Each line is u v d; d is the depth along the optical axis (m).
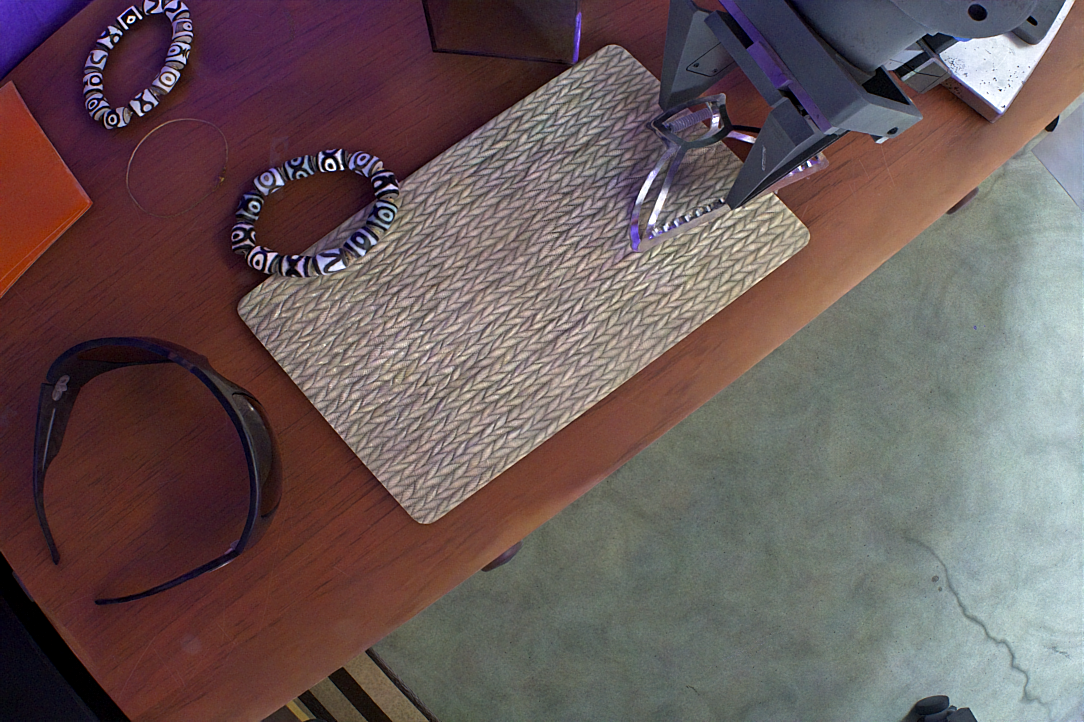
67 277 0.488
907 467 1.270
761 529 1.259
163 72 0.489
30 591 0.464
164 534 0.469
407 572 0.468
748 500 1.265
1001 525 1.259
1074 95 0.506
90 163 0.497
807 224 0.492
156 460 0.475
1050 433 1.276
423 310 0.481
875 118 0.372
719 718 1.224
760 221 0.488
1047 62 0.509
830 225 0.492
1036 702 1.220
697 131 0.494
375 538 0.470
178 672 0.459
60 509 0.471
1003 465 1.270
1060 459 1.271
